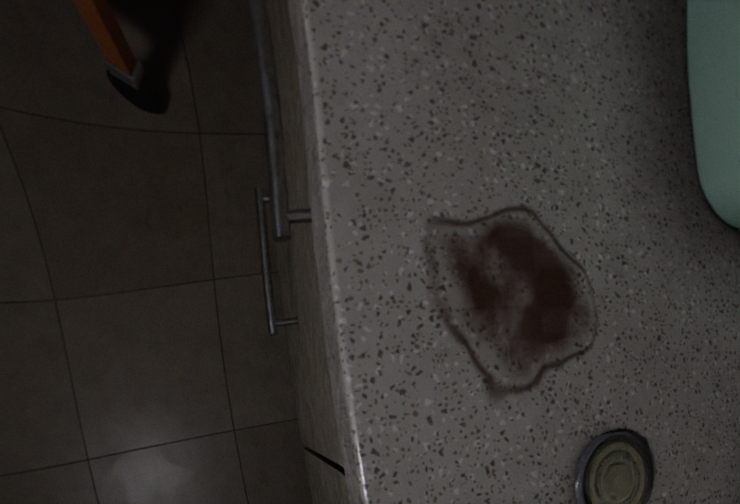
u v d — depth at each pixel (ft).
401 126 0.528
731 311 0.826
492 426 0.651
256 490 2.984
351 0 0.473
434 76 0.531
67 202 2.208
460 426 0.632
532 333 0.654
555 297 0.660
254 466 2.956
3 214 2.105
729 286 0.816
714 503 0.874
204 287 2.630
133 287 2.438
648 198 0.708
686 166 0.734
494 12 0.548
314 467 2.198
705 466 0.847
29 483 2.339
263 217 1.645
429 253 0.576
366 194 0.528
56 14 2.093
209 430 2.796
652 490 0.796
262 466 2.979
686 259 0.760
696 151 0.634
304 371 1.849
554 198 0.636
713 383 0.827
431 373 0.604
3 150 2.074
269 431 2.965
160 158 2.364
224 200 2.573
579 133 0.636
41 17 2.074
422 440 0.613
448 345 0.607
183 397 2.691
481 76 0.557
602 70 0.634
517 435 0.670
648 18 0.655
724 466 0.872
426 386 0.604
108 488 2.558
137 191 2.345
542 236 0.638
